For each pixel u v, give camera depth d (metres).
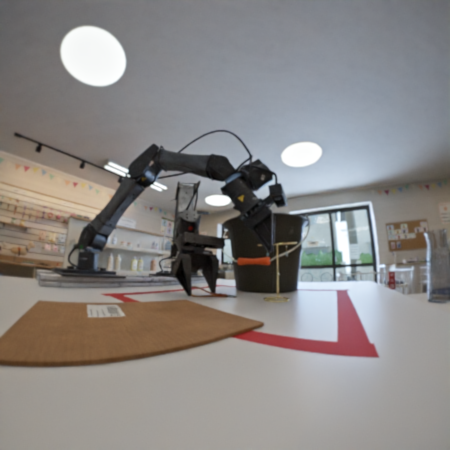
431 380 0.057
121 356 0.115
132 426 0.055
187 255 0.471
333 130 1.819
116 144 2.154
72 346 0.112
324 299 0.385
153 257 2.345
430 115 1.205
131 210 3.954
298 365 0.117
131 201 0.544
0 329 0.099
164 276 0.741
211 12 0.783
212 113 1.728
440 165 1.954
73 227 1.543
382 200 2.910
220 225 5.069
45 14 0.523
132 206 3.984
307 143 2.040
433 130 1.377
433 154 1.772
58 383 0.069
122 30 0.832
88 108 1.498
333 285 0.658
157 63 1.147
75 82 1.165
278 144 2.189
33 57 0.790
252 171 0.470
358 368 0.098
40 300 0.214
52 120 1.537
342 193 3.378
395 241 2.665
